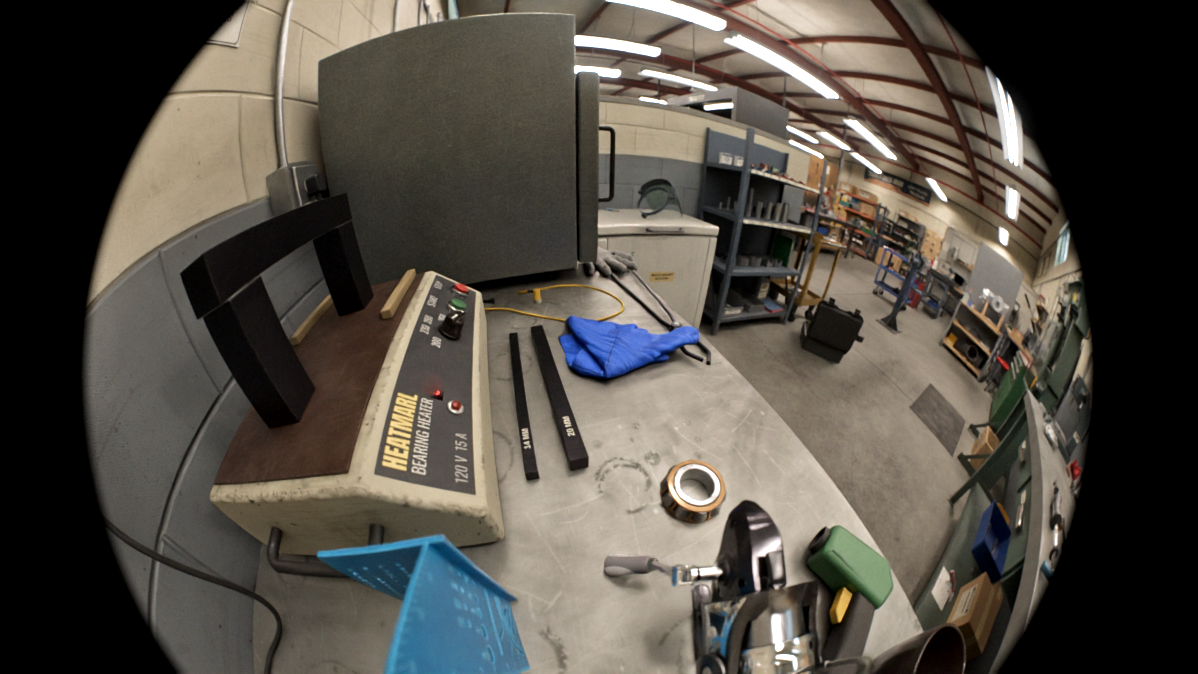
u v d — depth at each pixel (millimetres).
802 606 98
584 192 559
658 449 323
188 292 70
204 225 120
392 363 241
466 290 422
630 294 628
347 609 163
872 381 1742
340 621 151
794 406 1569
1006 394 888
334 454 157
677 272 1587
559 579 216
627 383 409
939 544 674
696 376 420
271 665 76
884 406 1522
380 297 355
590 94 423
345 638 140
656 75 3830
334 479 145
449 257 562
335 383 213
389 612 173
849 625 125
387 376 226
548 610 195
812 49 1985
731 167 1479
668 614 190
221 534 125
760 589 110
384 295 360
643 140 1543
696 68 4336
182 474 93
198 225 109
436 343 303
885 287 3180
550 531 251
